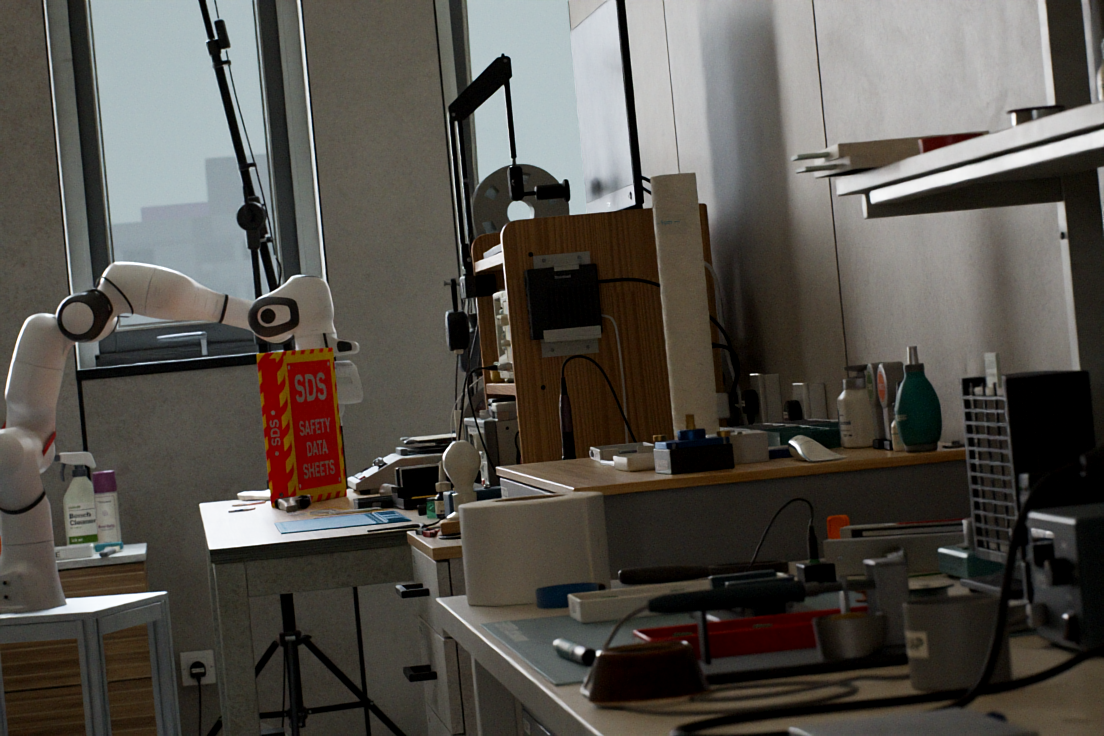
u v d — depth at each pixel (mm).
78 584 7417
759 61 5107
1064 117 2469
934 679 2260
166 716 6947
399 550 5186
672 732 2119
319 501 6532
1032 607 2464
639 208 5566
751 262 5339
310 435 6514
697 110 5724
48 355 6797
